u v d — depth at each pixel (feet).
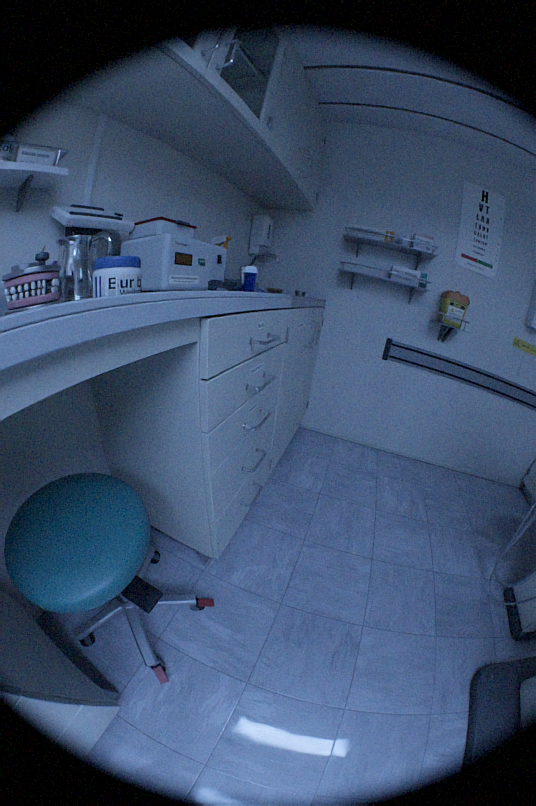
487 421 4.253
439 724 0.902
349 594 2.477
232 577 2.548
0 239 0.691
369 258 3.825
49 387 0.575
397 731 0.956
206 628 1.942
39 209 0.844
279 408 3.225
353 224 3.306
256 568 2.705
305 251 4.128
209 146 1.615
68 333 0.545
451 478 4.679
